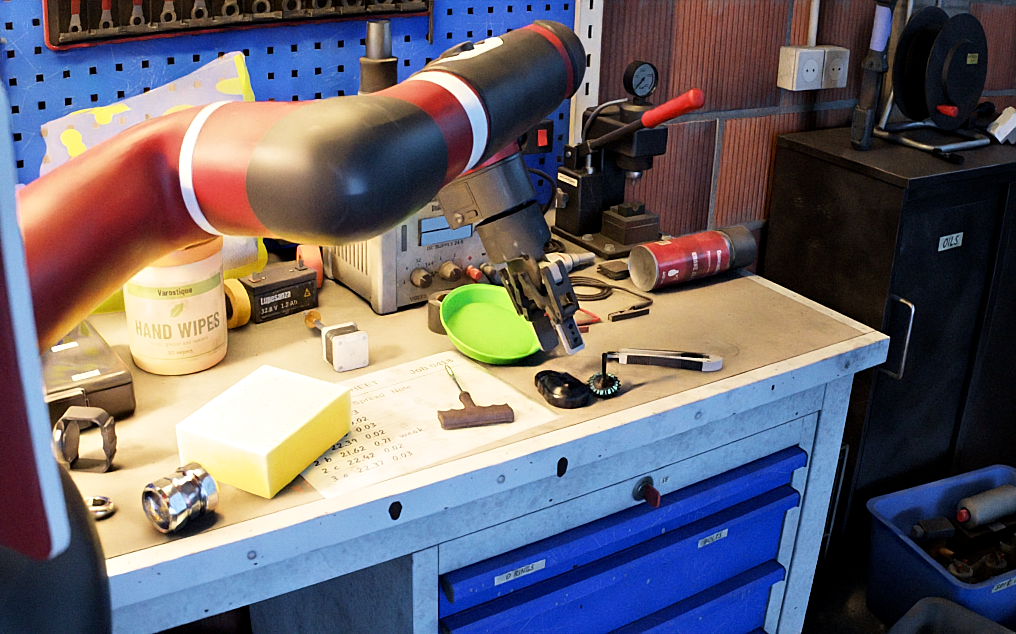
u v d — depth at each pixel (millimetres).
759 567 1477
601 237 1706
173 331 1213
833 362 1354
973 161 2092
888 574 2169
